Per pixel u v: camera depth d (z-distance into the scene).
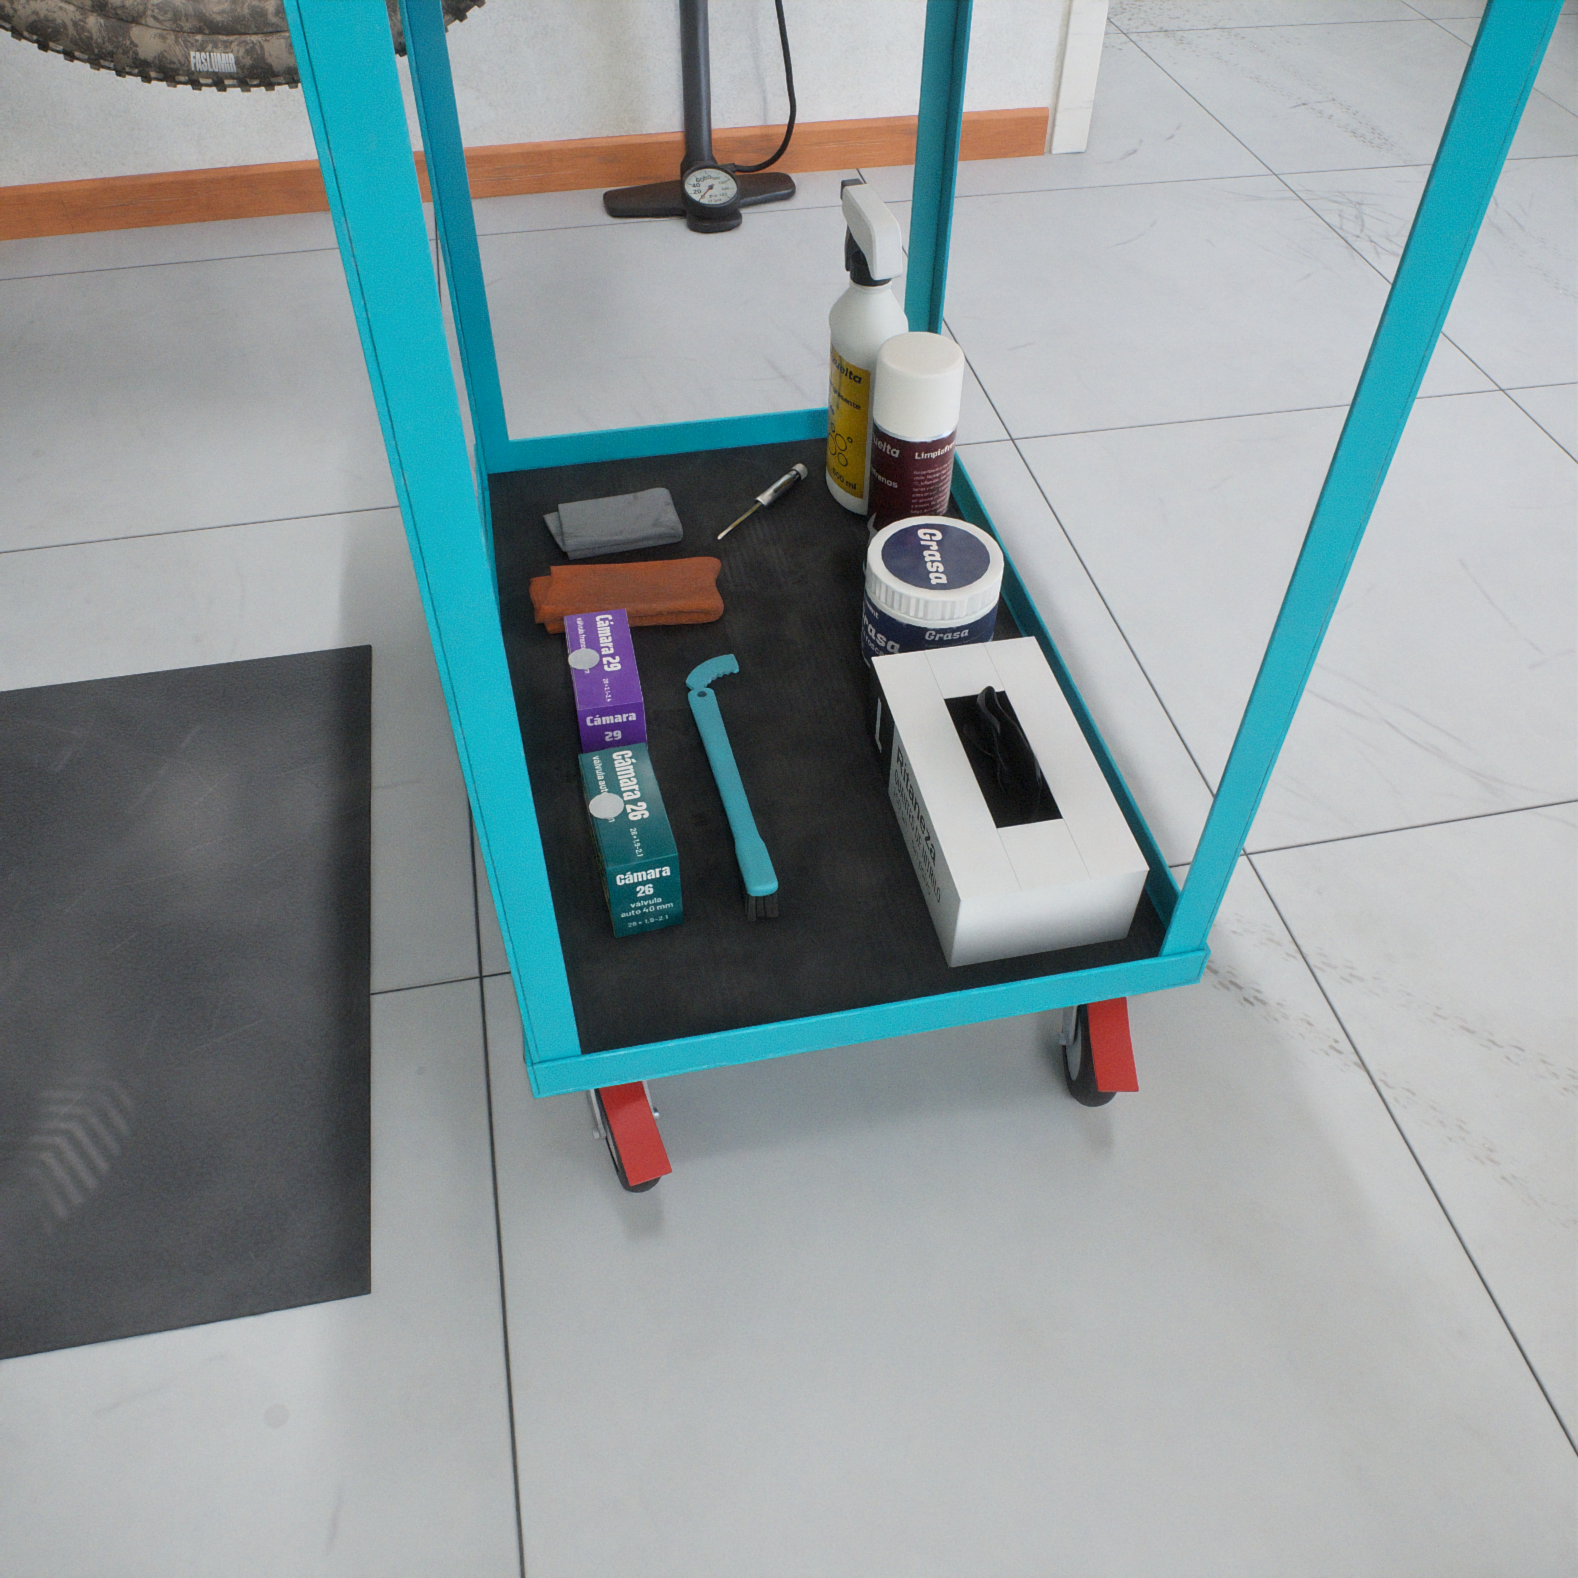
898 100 1.937
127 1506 0.756
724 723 1.009
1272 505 1.424
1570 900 1.068
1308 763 1.167
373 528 1.378
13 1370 0.806
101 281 1.733
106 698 1.197
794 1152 0.913
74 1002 0.980
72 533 1.368
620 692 0.928
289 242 1.809
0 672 1.226
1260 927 1.046
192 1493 0.762
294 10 0.376
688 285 1.735
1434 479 1.462
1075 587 1.326
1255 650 1.267
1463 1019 0.991
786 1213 0.883
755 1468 0.777
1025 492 1.434
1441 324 0.534
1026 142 2.009
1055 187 1.952
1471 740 1.189
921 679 0.941
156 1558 0.739
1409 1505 0.765
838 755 0.988
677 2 1.784
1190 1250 0.869
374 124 0.402
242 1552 0.742
